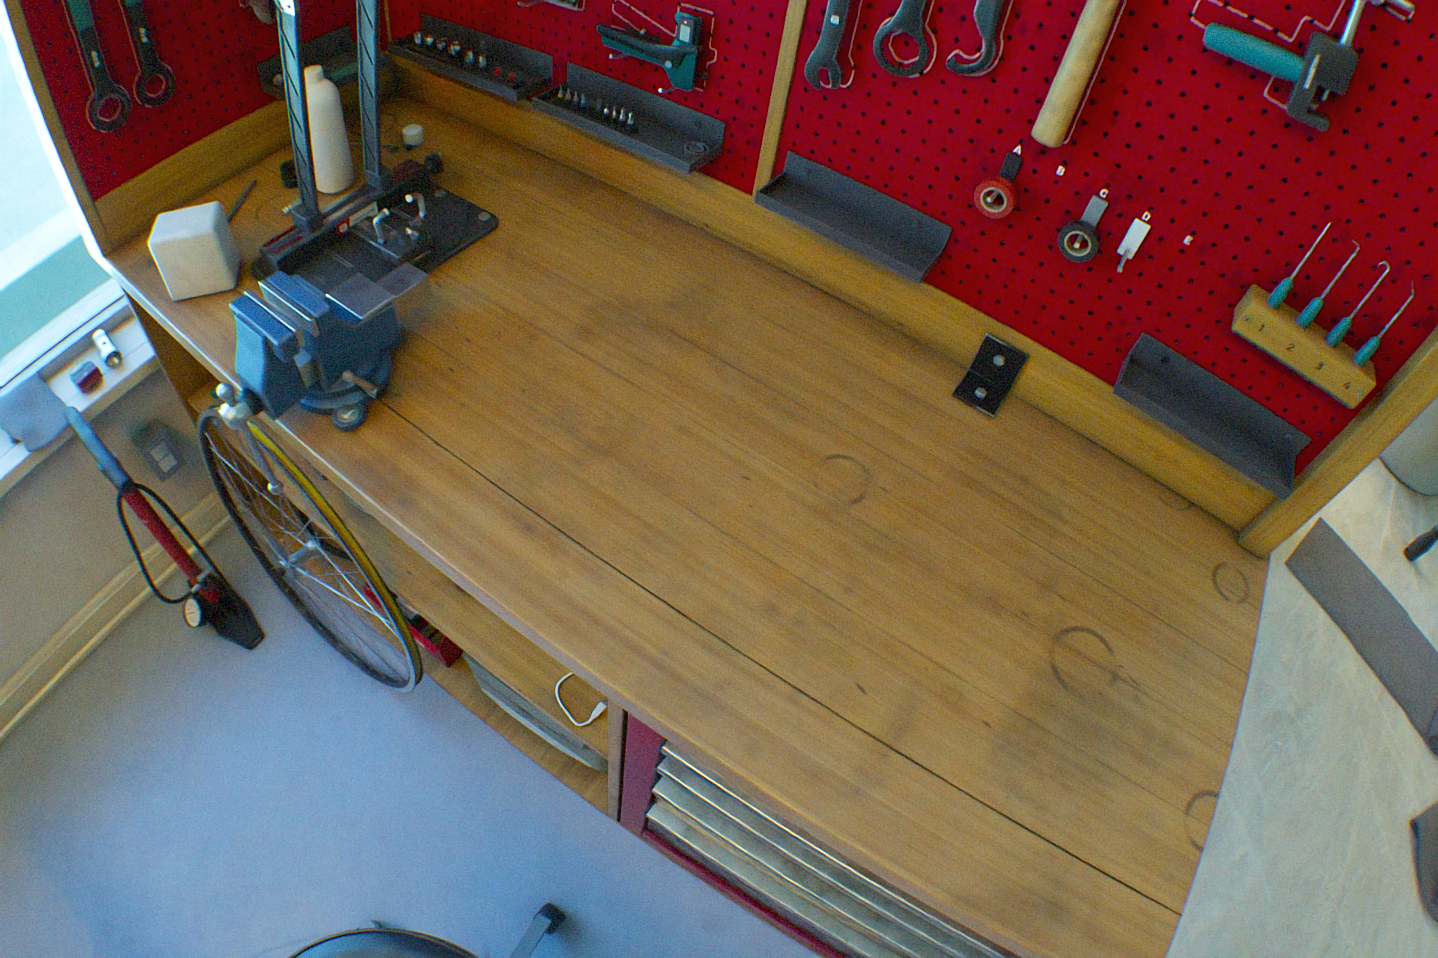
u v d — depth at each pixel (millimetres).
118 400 1231
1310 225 608
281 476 1220
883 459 870
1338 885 592
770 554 777
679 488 812
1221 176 638
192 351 871
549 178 1129
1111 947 561
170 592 1512
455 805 1355
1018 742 680
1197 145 634
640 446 839
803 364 946
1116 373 854
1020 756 671
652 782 936
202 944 1091
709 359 931
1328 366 642
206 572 1356
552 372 889
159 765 1280
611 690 680
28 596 1197
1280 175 599
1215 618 789
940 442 897
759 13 812
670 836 1167
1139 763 675
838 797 634
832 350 968
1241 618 793
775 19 807
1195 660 753
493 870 1291
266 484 1607
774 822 713
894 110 806
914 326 986
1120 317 806
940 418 921
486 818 1350
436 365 875
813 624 735
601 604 721
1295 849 619
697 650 705
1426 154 490
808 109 867
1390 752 692
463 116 1208
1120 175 704
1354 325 634
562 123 1097
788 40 813
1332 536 883
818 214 917
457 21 1072
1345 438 691
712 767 666
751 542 783
